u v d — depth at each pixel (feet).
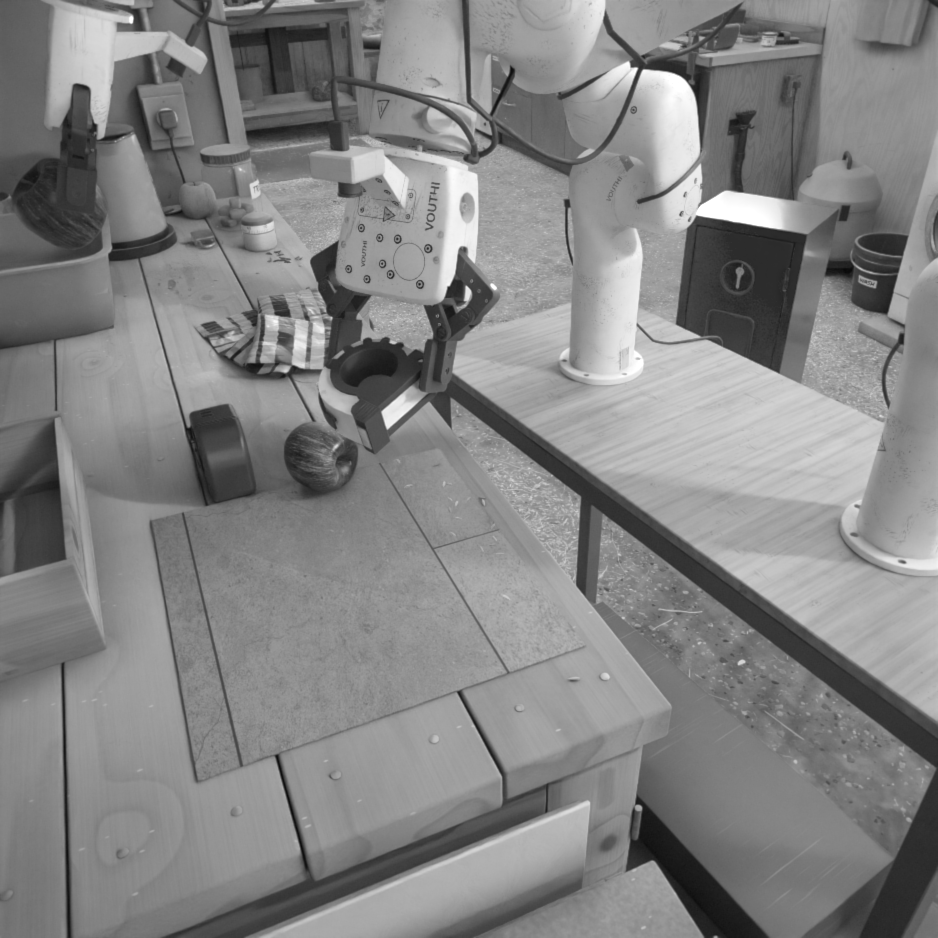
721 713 4.816
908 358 2.568
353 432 2.033
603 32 2.108
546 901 2.320
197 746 2.157
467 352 4.290
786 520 3.063
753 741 4.651
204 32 5.712
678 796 4.382
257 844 1.933
